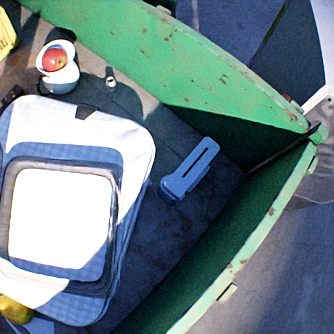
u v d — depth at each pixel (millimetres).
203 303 270
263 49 765
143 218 556
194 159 470
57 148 439
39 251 391
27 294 372
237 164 592
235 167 602
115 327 487
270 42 696
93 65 642
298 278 1084
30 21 678
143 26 416
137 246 539
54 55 494
